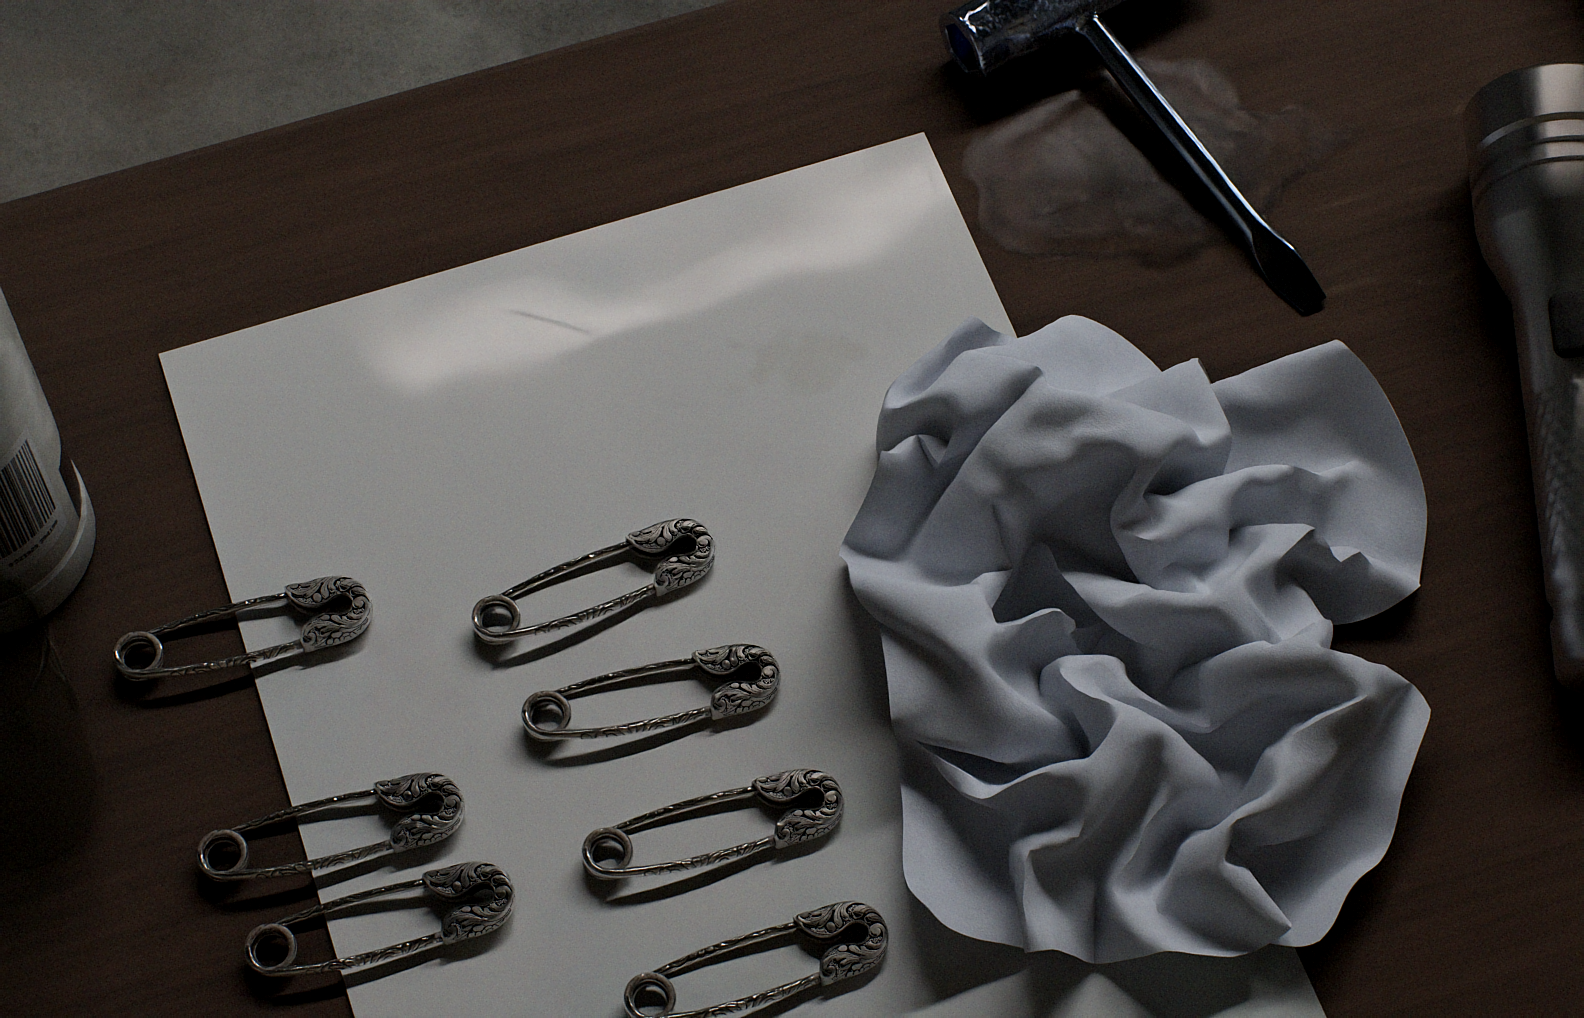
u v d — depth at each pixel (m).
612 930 0.710
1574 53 0.838
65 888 0.714
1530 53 0.838
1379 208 0.813
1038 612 0.733
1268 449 0.767
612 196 0.811
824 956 0.702
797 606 0.751
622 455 0.771
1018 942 0.705
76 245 0.801
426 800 0.722
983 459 0.732
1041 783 0.697
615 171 0.815
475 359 0.784
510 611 0.746
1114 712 0.698
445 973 0.704
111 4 1.963
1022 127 0.823
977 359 0.747
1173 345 0.791
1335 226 0.810
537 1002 0.701
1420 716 0.725
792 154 0.818
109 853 0.718
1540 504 0.748
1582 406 0.747
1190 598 0.716
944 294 0.796
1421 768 0.734
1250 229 0.800
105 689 0.739
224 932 0.709
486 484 0.767
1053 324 0.777
